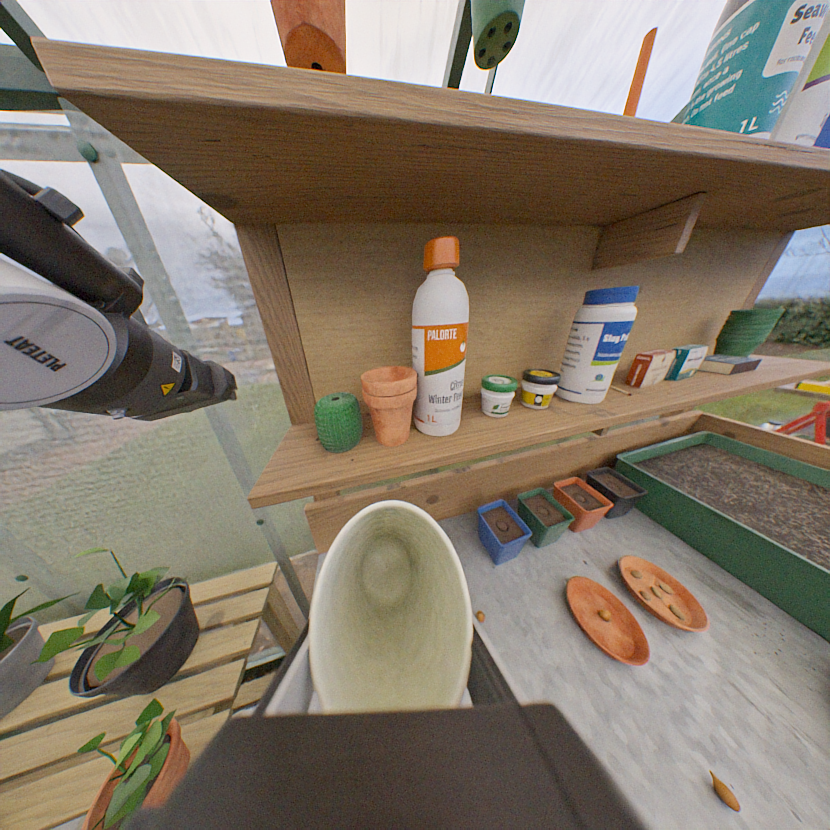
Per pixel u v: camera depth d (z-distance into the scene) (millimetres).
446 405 280
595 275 403
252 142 145
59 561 1389
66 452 2792
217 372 263
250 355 9329
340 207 240
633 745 253
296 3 139
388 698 86
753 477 509
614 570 421
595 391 347
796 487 472
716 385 392
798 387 1380
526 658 325
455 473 500
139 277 209
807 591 323
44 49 99
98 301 140
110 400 153
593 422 311
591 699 286
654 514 502
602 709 278
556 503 480
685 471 544
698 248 434
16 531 1648
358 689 86
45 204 106
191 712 351
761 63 221
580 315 340
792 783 224
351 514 470
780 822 208
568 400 381
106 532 1582
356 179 194
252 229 265
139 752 252
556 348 449
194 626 421
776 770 231
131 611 396
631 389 405
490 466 516
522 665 319
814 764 232
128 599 332
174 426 3298
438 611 111
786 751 240
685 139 184
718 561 410
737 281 499
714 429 637
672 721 265
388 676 97
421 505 512
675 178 228
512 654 330
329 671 79
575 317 353
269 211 235
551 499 493
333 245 291
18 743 331
